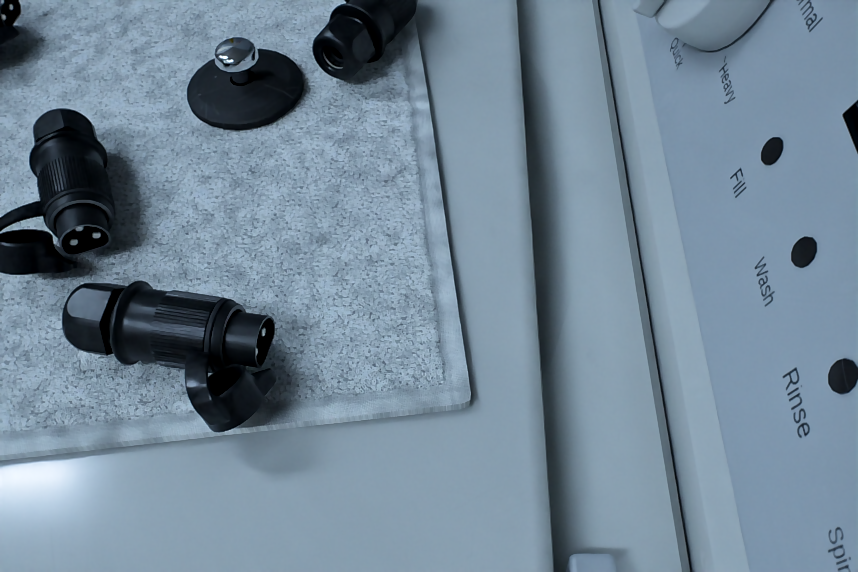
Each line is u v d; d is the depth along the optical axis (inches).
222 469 11.69
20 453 11.80
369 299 13.14
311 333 12.80
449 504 11.24
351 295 13.20
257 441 11.92
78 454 11.92
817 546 9.11
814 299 10.09
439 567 10.74
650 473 12.30
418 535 11.00
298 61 16.74
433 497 11.31
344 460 11.69
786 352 10.30
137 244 14.03
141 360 12.10
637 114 15.50
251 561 10.89
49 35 17.63
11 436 11.95
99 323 11.79
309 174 14.84
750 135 12.08
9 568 10.97
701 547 11.20
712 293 11.94
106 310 11.93
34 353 12.79
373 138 15.33
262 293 13.30
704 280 12.19
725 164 12.45
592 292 14.31
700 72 13.74
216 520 11.24
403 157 15.00
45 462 11.87
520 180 14.81
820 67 11.07
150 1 18.17
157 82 16.55
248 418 11.23
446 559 10.80
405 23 16.67
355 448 11.79
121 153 15.37
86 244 13.47
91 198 13.29
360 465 11.63
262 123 15.53
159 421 12.00
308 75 16.47
